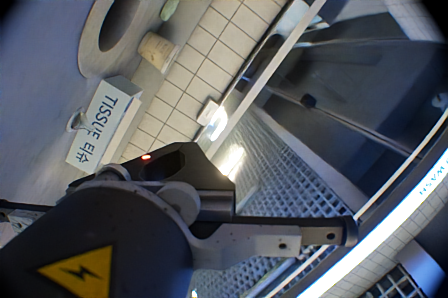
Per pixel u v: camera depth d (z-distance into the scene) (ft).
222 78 2.234
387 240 3.499
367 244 3.178
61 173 1.577
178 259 0.213
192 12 1.928
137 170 0.404
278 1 1.979
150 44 1.654
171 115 2.343
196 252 0.251
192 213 0.251
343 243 0.275
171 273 0.194
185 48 2.091
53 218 0.178
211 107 2.233
